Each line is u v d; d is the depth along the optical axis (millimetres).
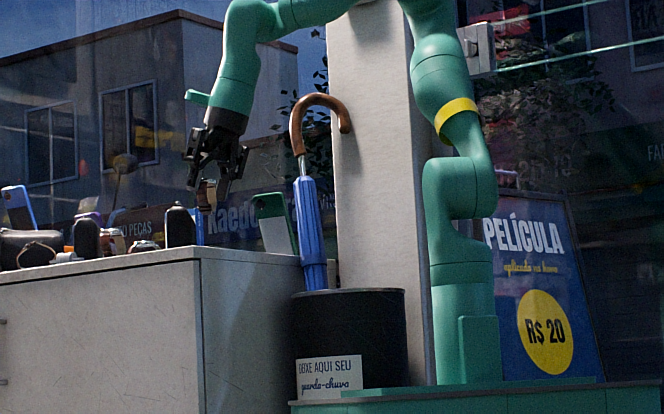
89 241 2478
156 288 2218
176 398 2172
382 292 2271
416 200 2440
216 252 2227
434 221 1917
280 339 2346
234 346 2235
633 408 1753
